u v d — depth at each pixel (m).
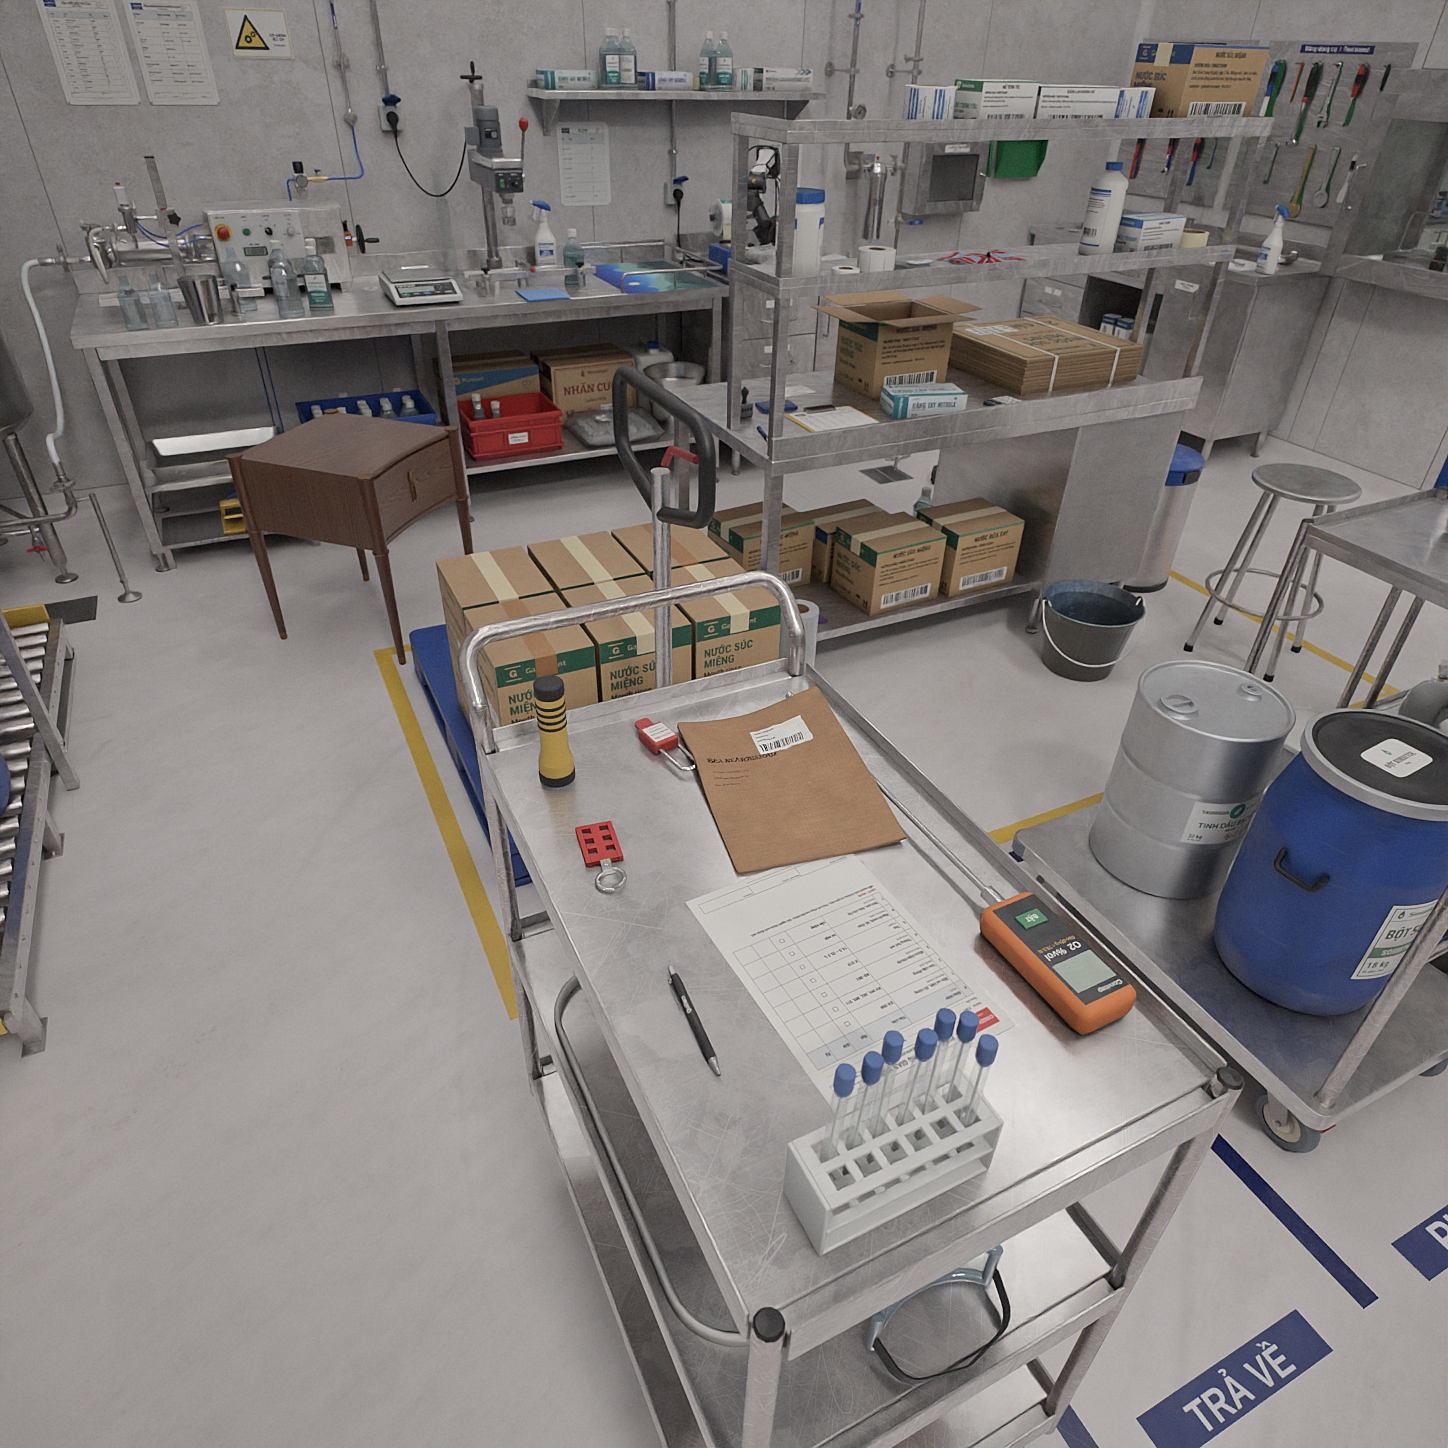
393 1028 2.015
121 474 4.079
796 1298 0.734
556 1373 1.502
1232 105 2.641
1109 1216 1.725
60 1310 1.559
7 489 3.928
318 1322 1.554
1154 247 2.790
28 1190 1.718
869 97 4.639
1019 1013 0.955
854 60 4.311
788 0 4.257
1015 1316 1.063
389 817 2.555
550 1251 1.653
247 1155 1.781
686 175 4.455
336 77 3.699
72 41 3.325
